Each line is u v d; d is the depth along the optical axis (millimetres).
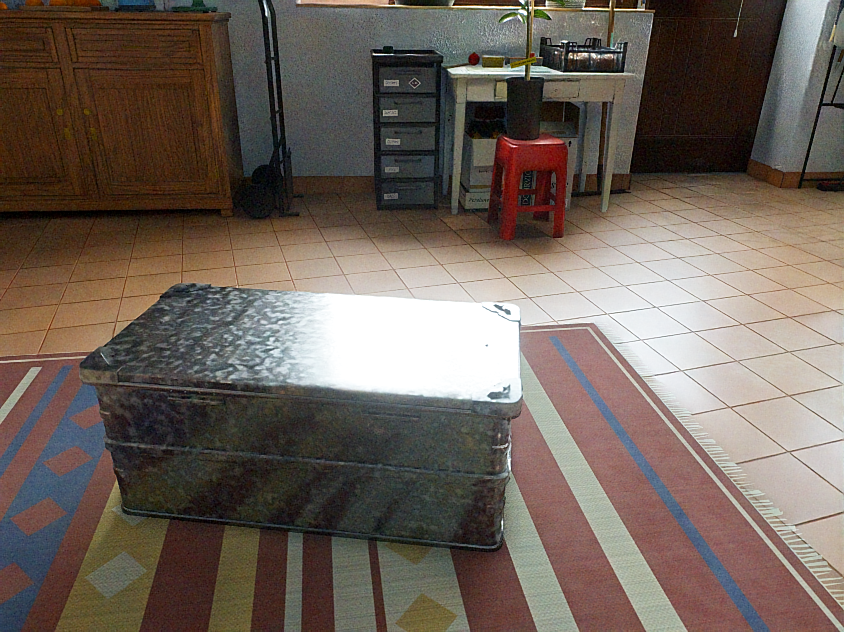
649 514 1361
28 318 2142
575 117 3220
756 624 1123
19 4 2966
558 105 3461
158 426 1228
